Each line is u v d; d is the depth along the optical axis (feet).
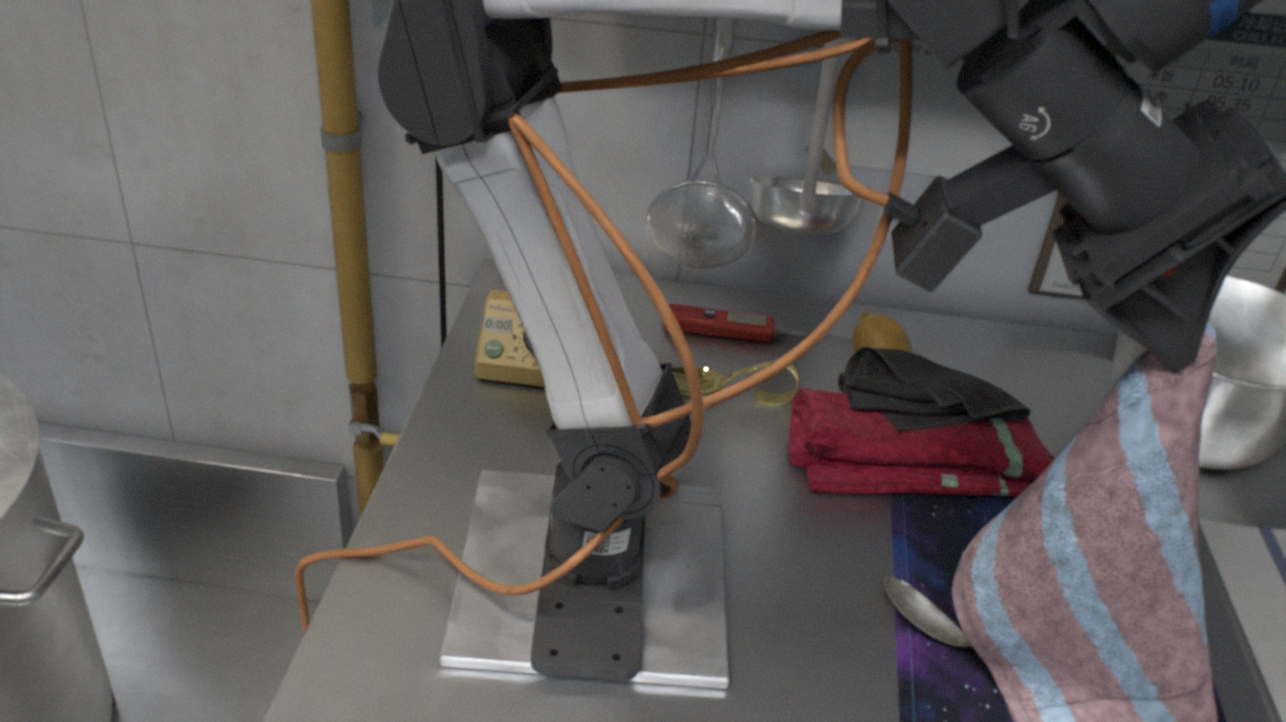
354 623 2.475
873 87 3.341
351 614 2.495
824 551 2.744
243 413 4.451
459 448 2.981
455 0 1.815
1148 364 1.983
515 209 2.070
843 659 2.472
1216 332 3.280
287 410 4.409
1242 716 2.408
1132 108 1.647
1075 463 2.108
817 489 2.904
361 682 2.347
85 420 4.598
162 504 4.661
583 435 2.252
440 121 1.948
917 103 3.349
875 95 3.354
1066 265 1.846
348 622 2.476
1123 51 1.585
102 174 3.913
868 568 2.705
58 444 4.550
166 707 4.384
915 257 1.836
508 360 3.181
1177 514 2.022
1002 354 3.502
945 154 3.426
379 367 4.220
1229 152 1.694
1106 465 2.046
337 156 3.490
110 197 3.962
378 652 2.414
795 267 3.727
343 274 3.741
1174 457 1.986
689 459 2.146
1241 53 3.130
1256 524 2.918
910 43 1.835
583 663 2.340
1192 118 1.792
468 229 3.825
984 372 3.415
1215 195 1.644
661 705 2.343
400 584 2.576
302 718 2.267
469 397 3.165
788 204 3.219
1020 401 3.303
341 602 2.522
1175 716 2.206
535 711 2.313
